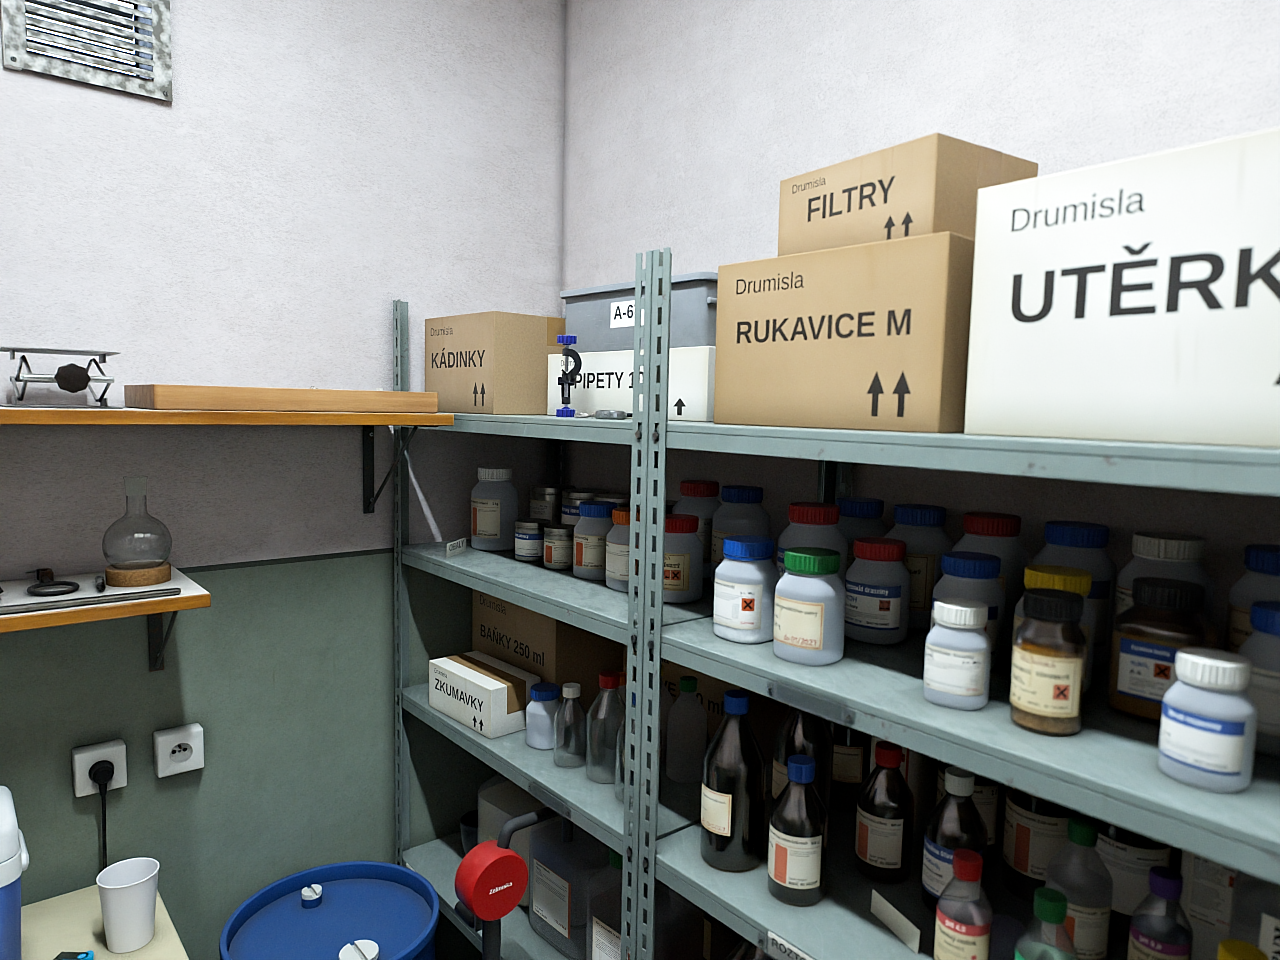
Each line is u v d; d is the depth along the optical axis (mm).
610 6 1928
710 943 1496
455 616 2005
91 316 1485
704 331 1356
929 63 1329
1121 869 1033
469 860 1426
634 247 1899
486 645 1898
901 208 988
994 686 994
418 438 1905
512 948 1603
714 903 1128
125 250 1509
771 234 1591
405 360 1846
